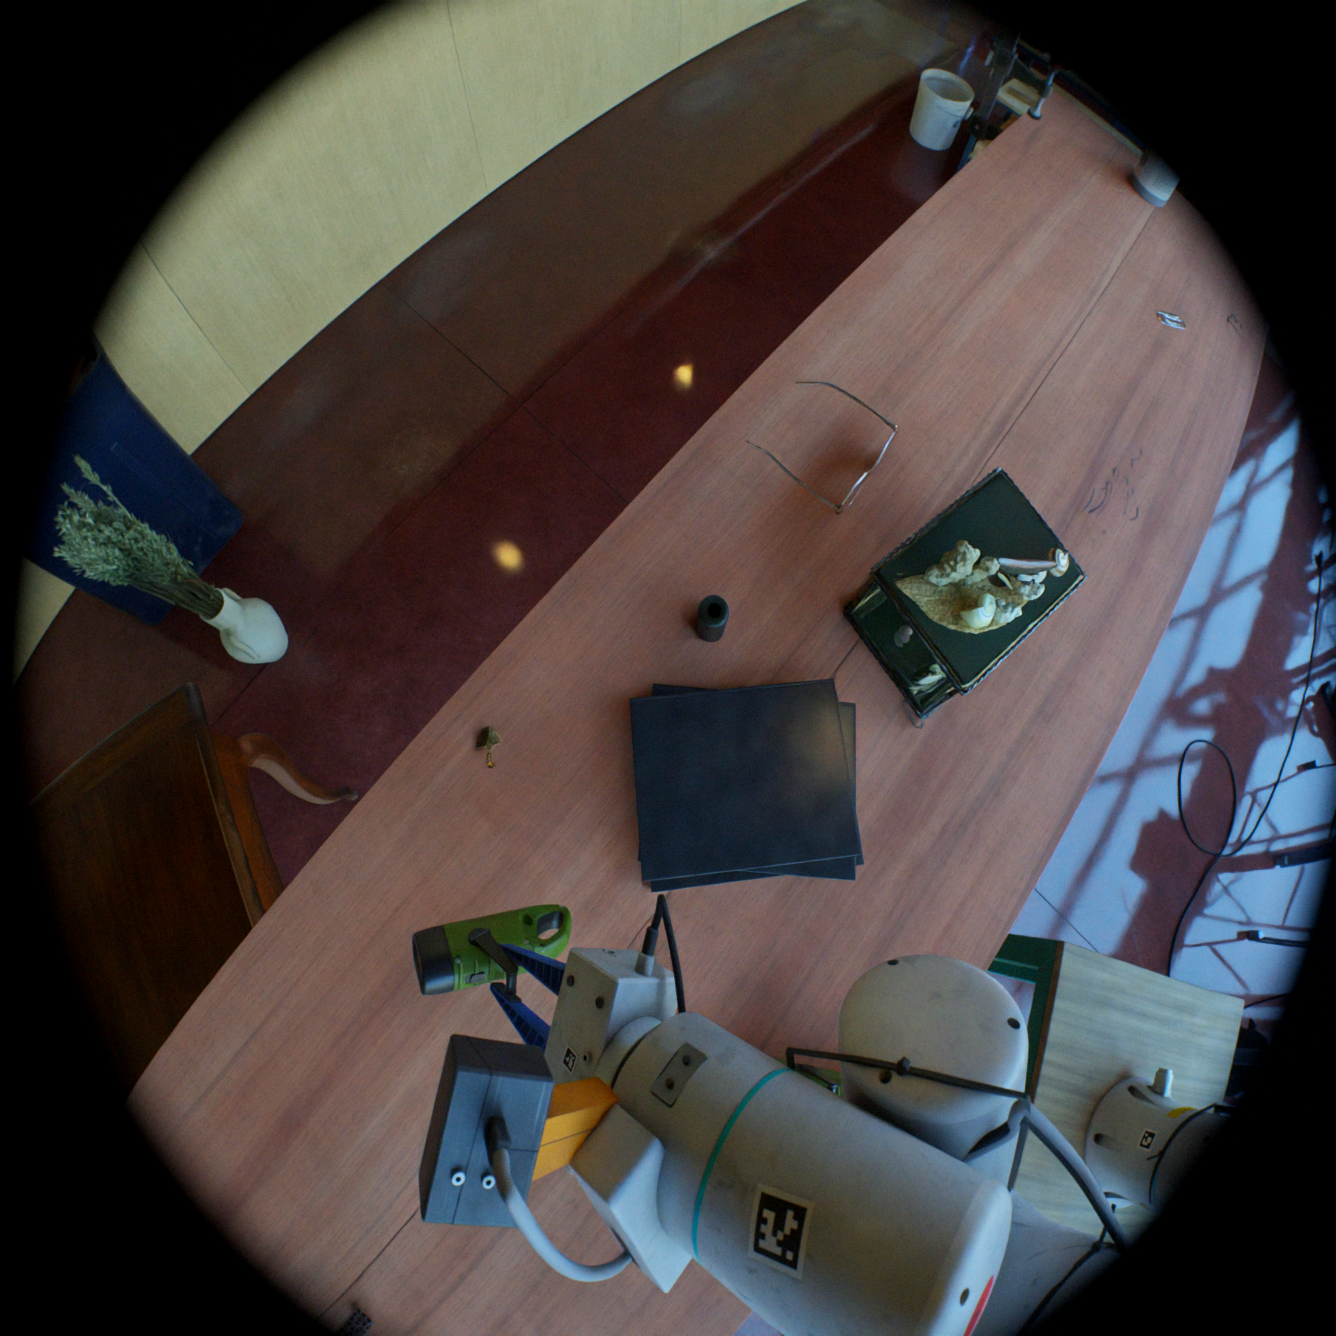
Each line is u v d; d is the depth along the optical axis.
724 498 0.724
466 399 2.004
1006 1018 0.283
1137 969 0.704
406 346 2.058
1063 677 0.682
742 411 0.757
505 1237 0.518
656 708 0.627
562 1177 0.535
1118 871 1.675
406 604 1.808
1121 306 0.847
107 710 1.685
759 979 0.589
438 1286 0.501
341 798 1.654
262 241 1.676
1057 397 0.788
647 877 0.583
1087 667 0.686
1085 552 0.726
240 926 0.877
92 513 1.086
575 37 2.044
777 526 0.717
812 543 0.713
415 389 2.010
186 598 1.341
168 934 0.866
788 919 0.604
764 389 0.767
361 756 1.687
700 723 0.624
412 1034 0.563
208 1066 0.541
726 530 0.713
